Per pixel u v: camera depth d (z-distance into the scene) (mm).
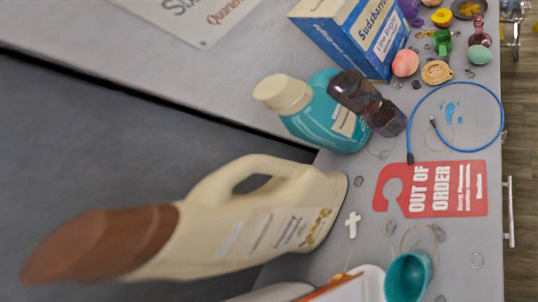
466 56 641
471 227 391
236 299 287
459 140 489
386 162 471
